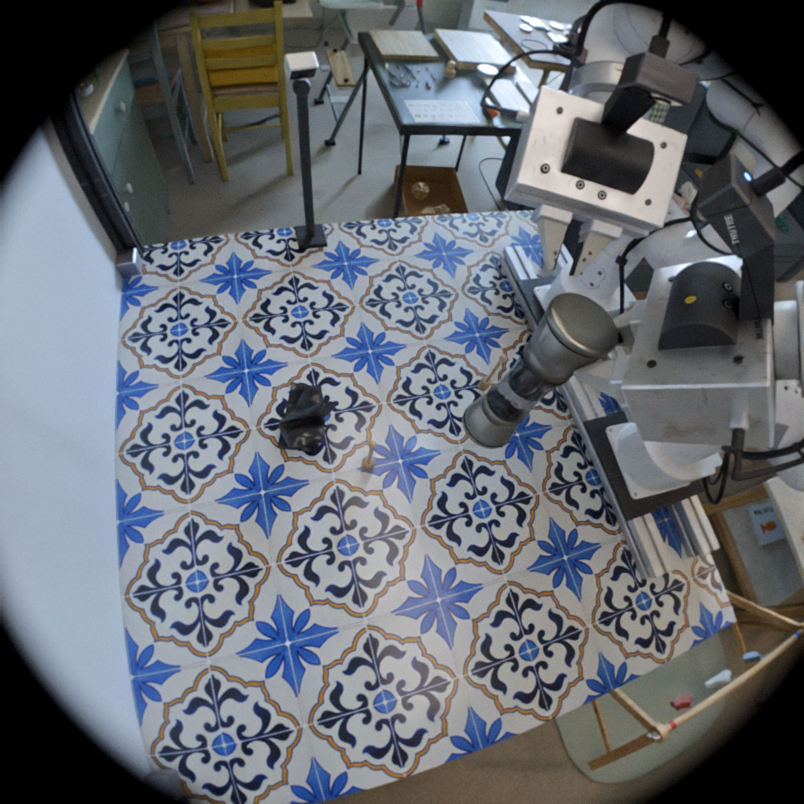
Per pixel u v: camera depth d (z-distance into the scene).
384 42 1.496
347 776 0.463
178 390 0.652
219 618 0.523
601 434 0.683
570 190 0.328
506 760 1.146
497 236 0.923
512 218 0.960
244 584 0.547
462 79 1.467
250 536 0.576
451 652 0.549
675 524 0.677
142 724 0.448
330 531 0.596
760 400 0.212
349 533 0.599
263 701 0.488
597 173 0.313
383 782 0.466
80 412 0.511
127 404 0.628
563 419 0.739
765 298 0.218
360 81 1.978
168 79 1.679
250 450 0.629
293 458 0.634
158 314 0.707
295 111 2.393
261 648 0.516
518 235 0.936
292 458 0.634
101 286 0.632
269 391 0.676
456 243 0.892
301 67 0.519
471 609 0.578
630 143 0.298
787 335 0.222
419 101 1.339
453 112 1.338
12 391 0.372
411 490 0.640
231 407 0.654
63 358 0.488
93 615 0.434
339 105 2.485
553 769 1.147
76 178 0.563
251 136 2.225
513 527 0.639
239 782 0.439
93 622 0.430
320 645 0.529
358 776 0.465
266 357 0.702
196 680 0.485
